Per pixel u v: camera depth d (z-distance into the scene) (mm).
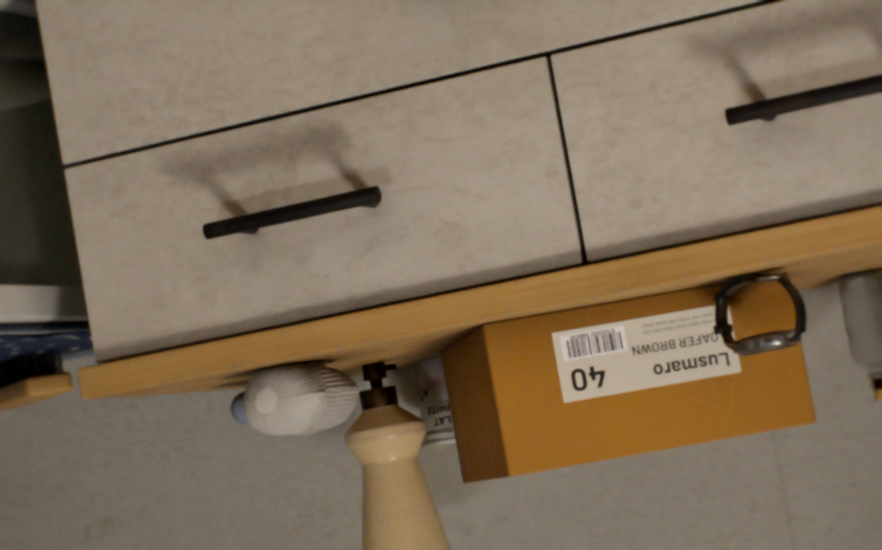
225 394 2389
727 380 1862
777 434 2204
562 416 1848
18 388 2177
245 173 1897
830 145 1744
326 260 1873
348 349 1879
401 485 2115
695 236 1776
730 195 1768
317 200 1831
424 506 2118
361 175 1865
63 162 1951
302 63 1882
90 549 2436
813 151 1748
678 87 1782
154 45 1925
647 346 1859
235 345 1887
